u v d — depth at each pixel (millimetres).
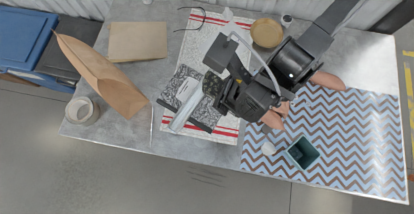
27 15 1249
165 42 902
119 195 1533
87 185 1549
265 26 933
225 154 768
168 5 965
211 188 1561
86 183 1554
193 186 1562
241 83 451
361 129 803
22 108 1716
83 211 1497
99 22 1256
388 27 915
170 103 807
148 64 872
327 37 343
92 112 757
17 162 1588
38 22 1235
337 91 849
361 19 929
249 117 400
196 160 760
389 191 737
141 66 869
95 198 1524
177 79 838
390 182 746
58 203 1509
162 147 772
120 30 894
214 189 1559
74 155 1612
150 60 878
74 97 823
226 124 798
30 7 1352
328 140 788
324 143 784
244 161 759
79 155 1613
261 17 955
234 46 412
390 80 872
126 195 1534
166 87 827
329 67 885
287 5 930
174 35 917
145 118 803
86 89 834
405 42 1982
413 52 1950
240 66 429
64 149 1624
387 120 816
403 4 797
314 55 337
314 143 784
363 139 792
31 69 1160
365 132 800
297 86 355
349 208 1536
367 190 737
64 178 1561
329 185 740
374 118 818
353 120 813
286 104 775
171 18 944
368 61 897
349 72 879
